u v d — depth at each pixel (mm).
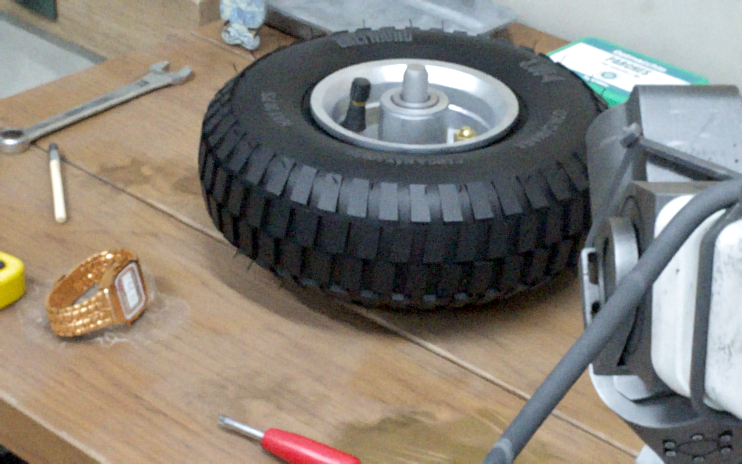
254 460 1002
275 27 1476
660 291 554
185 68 1398
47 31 1900
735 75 1393
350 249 1059
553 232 1075
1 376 1059
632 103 677
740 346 500
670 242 522
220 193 1102
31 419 1031
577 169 1088
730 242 510
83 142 1304
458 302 1081
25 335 1096
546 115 1128
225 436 1019
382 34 1216
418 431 1029
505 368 1085
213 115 1140
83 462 1011
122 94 1357
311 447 987
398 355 1092
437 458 1009
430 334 1112
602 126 691
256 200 1076
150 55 1429
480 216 1051
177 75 1387
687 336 539
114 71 1403
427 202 1048
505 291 1089
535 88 1161
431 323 1123
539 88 1160
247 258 1179
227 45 1450
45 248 1181
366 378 1071
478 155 1079
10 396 1043
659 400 642
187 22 1747
